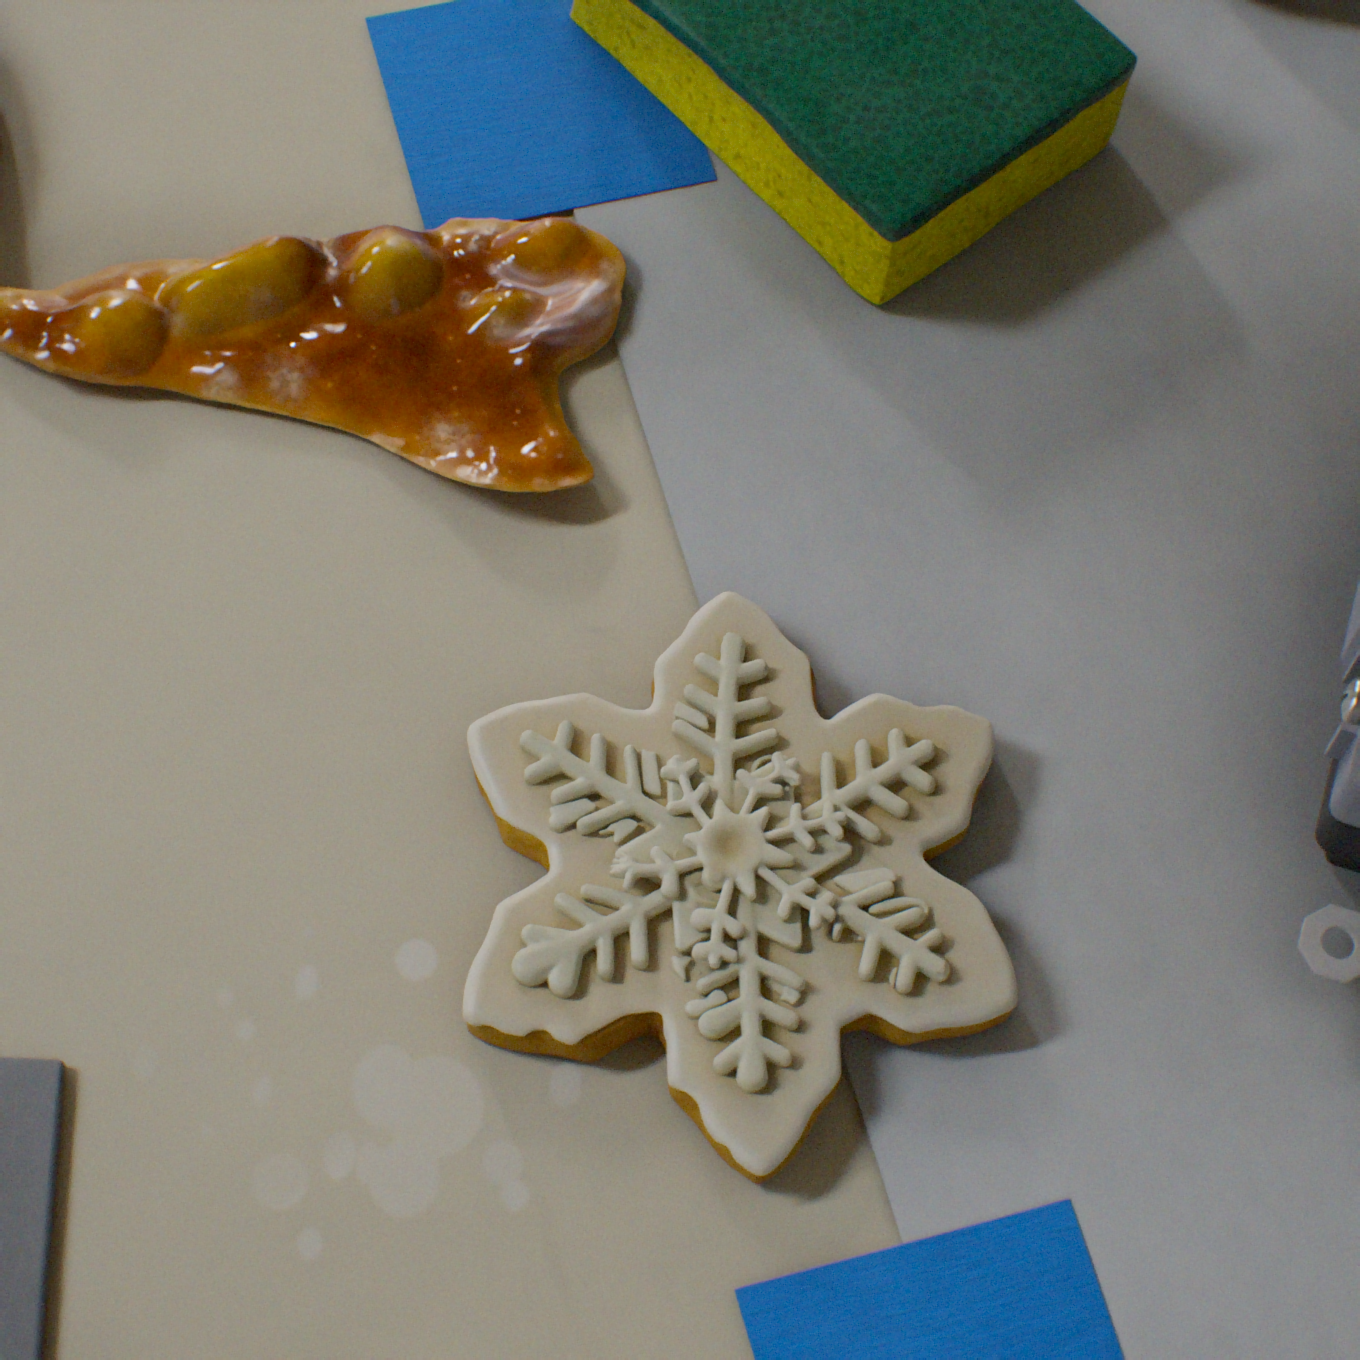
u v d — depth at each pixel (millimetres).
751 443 459
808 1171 407
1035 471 460
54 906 418
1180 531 457
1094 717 441
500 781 422
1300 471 463
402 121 484
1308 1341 399
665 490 455
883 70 465
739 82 463
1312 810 436
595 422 461
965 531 454
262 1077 409
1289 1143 412
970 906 416
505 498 454
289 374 456
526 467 449
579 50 493
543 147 483
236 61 490
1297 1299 401
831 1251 402
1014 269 478
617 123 486
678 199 480
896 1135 409
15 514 447
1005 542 454
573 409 462
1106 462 462
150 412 457
